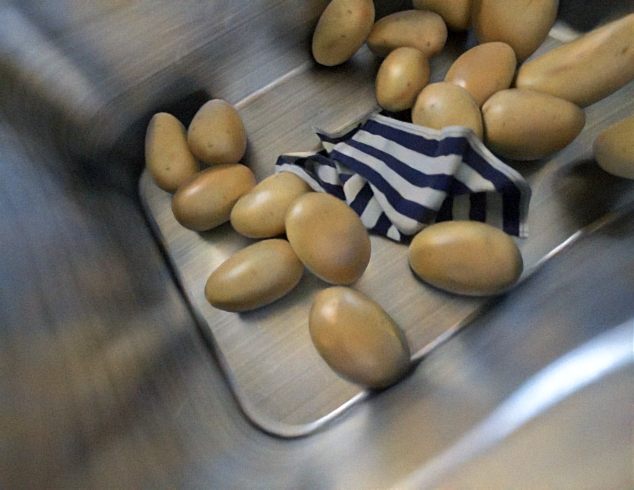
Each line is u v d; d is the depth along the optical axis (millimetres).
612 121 297
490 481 80
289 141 337
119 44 260
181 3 262
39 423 113
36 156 211
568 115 250
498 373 115
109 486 120
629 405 83
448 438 93
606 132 261
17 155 196
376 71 354
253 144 341
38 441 111
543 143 259
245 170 294
